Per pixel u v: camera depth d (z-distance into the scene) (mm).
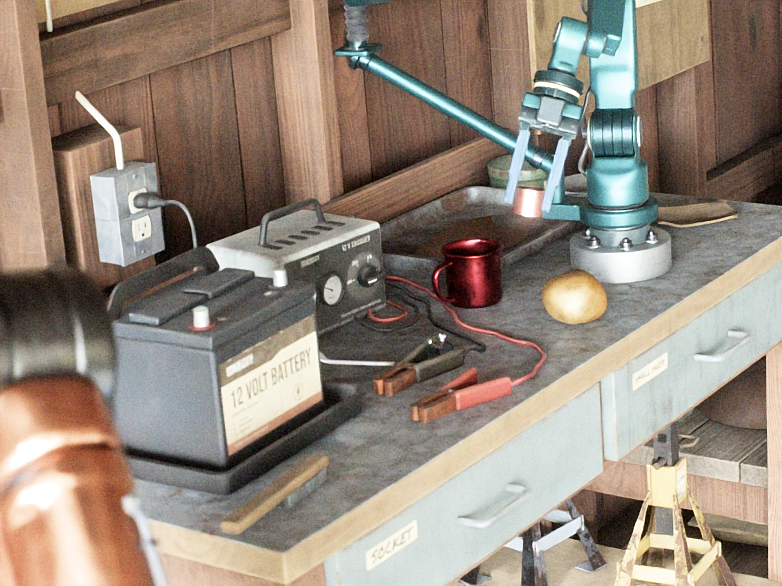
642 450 3561
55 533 1172
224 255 2742
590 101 3709
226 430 2302
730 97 4416
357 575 2243
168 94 2920
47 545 1174
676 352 2820
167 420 2335
